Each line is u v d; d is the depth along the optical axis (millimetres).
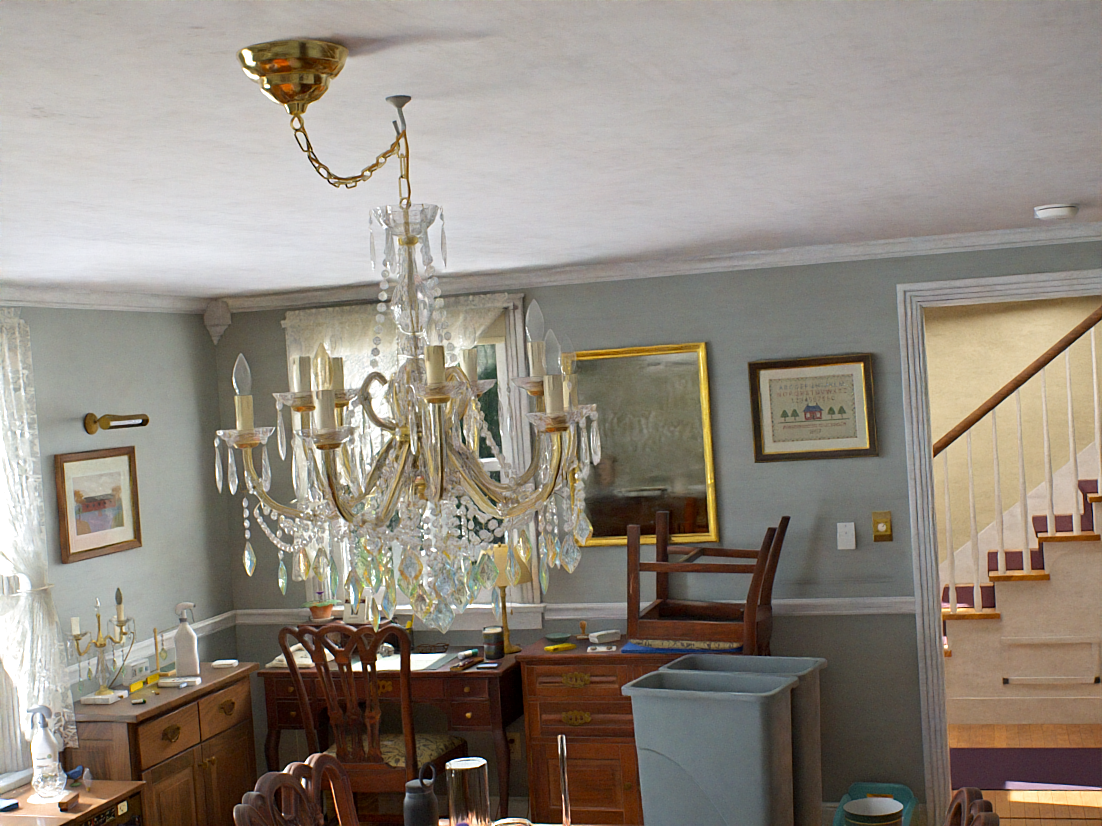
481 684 5634
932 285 5580
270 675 5865
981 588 7967
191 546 6189
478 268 5701
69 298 5421
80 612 5407
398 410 2316
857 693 5741
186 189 3061
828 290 5711
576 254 5349
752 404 5779
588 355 5975
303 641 5455
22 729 4856
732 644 5348
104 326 5663
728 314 5826
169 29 1739
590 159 3023
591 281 5973
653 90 2323
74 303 5458
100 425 5371
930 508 5622
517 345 6067
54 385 5335
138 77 1982
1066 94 2591
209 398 6403
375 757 5504
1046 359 7123
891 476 5671
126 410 5777
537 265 5745
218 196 3200
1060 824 5652
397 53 1948
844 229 5027
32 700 4885
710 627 5357
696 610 5830
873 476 5690
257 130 2441
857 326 5685
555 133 2673
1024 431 8115
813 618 5779
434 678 5691
